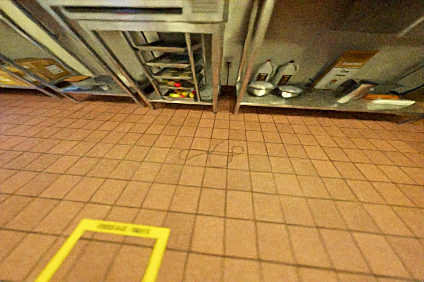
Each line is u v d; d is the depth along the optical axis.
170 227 0.483
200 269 0.402
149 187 0.598
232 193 0.582
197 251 0.433
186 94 0.977
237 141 0.839
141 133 0.886
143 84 1.143
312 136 0.888
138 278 0.386
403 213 0.531
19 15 0.885
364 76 1.102
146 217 0.506
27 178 0.622
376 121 1.041
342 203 0.557
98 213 0.514
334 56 0.963
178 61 0.807
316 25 0.793
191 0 0.387
